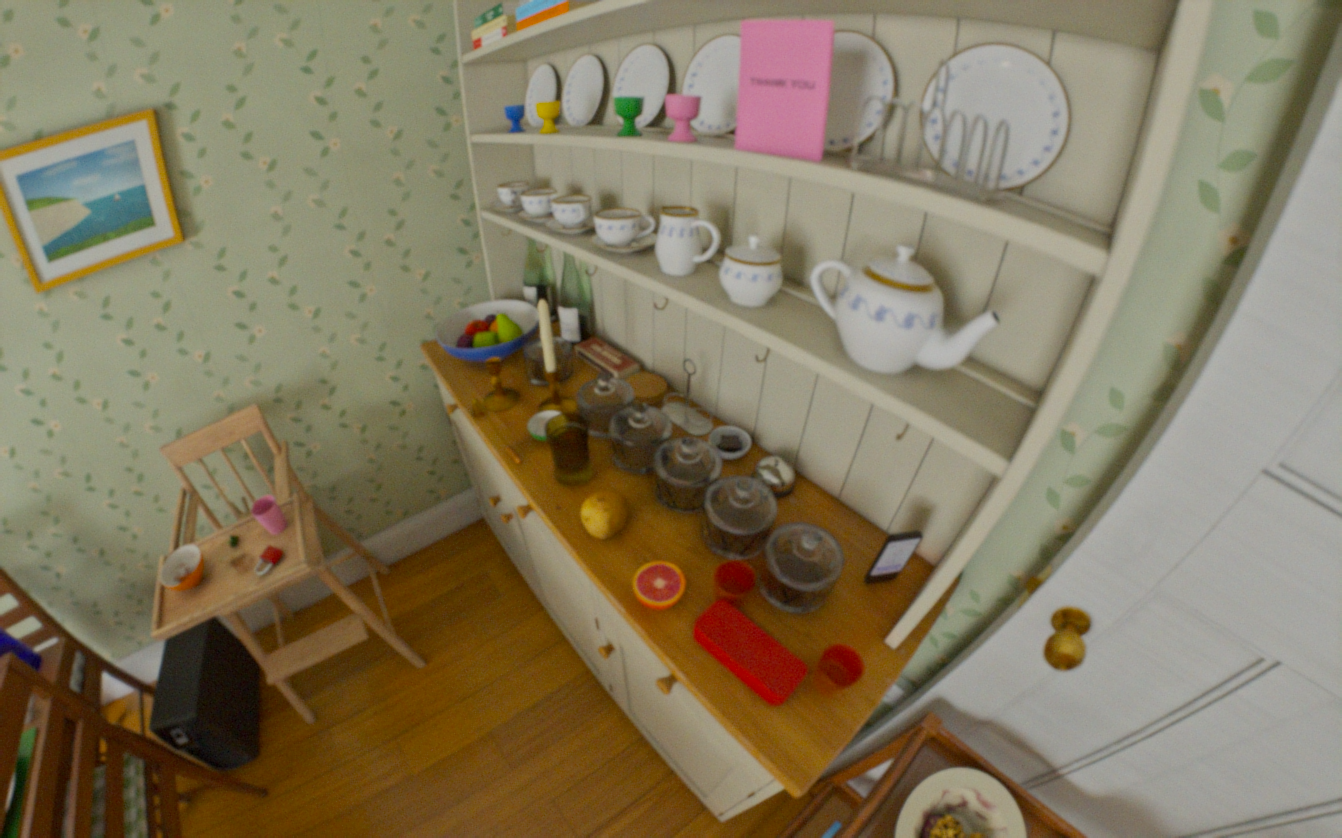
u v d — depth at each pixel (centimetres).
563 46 83.9
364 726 111.9
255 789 83.5
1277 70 14.9
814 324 57.7
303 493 116.3
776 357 79.7
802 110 41.3
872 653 56.0
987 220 30.4
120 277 68.9
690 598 65.0
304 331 110.1
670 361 105.9
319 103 85.1
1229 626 23.9
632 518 77.6
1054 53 29.1
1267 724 20.3
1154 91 20.0
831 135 51.8
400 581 158.2
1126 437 39.5
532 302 133.9
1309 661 17.1
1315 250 13.4
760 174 66.4
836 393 72.0
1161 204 28.7
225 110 70.7
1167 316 31.9
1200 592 26.3
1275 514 19.6
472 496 178.0
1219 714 24.9
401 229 116.2
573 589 97.5
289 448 120.4
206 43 59.8
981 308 48.1
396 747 108.3
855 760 78.0
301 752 100.5
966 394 45.0
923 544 67.5
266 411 111.0
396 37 88.1
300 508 91.4
